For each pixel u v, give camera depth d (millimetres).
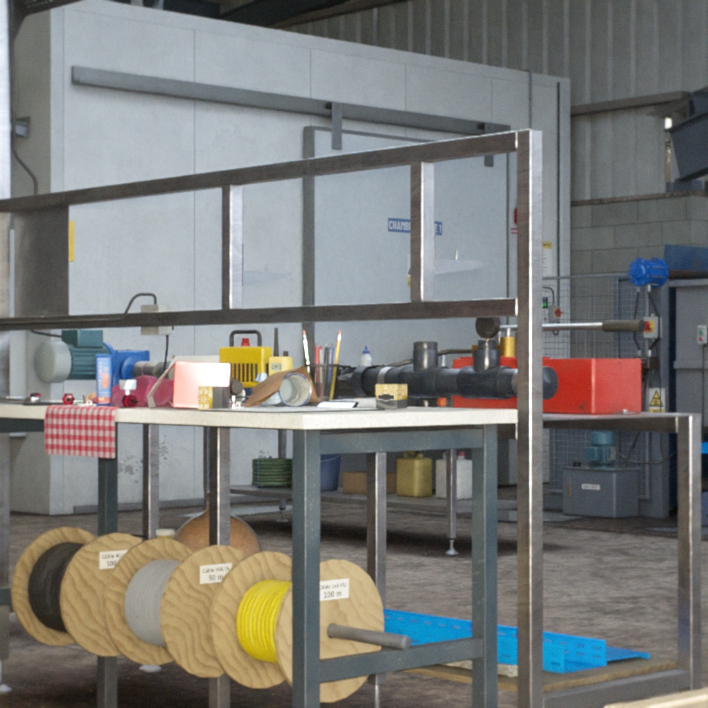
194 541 4791
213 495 4581
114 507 4769
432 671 4040
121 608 4112
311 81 13374
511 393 3973
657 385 11628
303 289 13308
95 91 12056
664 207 14692
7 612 5383
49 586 4335
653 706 1216
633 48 15256
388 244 13752
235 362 4750
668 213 14661
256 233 13003
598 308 15207
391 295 13771
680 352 11640
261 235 13035
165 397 3955
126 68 12230
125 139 12220
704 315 11500
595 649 4125
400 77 14005
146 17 12349
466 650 3683
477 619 3730
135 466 12261
